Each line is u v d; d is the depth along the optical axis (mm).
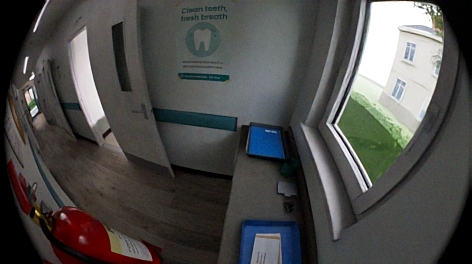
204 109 1160
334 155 604
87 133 1688
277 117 1132
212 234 1179
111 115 1184
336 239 306
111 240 140
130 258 162
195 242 1083
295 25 691
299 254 400
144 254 226
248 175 770
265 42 793
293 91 979
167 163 1461
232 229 522
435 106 95
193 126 1285
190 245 1048
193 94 1082
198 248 1037
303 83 906
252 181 739
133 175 1561
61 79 959
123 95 982
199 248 1039
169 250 956
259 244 464
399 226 123
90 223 113
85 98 1325
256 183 731
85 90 1368
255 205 626
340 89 569
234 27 749
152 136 1225
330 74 621
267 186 720
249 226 536
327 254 326
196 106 1149
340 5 381
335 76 621
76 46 862
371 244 178
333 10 431
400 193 157
